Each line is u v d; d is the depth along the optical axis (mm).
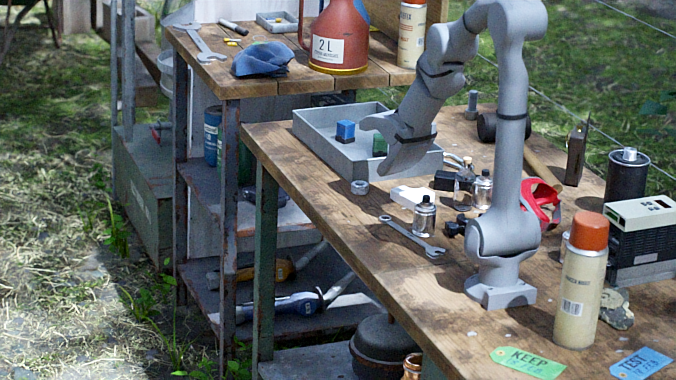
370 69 3090
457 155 2578
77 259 3903
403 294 2001
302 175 2437
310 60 3072
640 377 1785
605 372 1798
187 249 3724
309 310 3327
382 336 2744
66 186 4430
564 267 1828
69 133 4918
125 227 4140
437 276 2066
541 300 2002
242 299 3434
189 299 3706
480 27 1977
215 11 3406
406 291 2011
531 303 1988
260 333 2826
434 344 1862
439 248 2153
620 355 1846
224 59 3086
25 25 6320
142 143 4042
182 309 3646
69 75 5591
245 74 2951
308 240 3851
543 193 2337
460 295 2007
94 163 4633
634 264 2046
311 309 3329
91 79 5551
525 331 1905
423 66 2120
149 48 5703
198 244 3710
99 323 3537
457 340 1871
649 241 2041
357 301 3459
